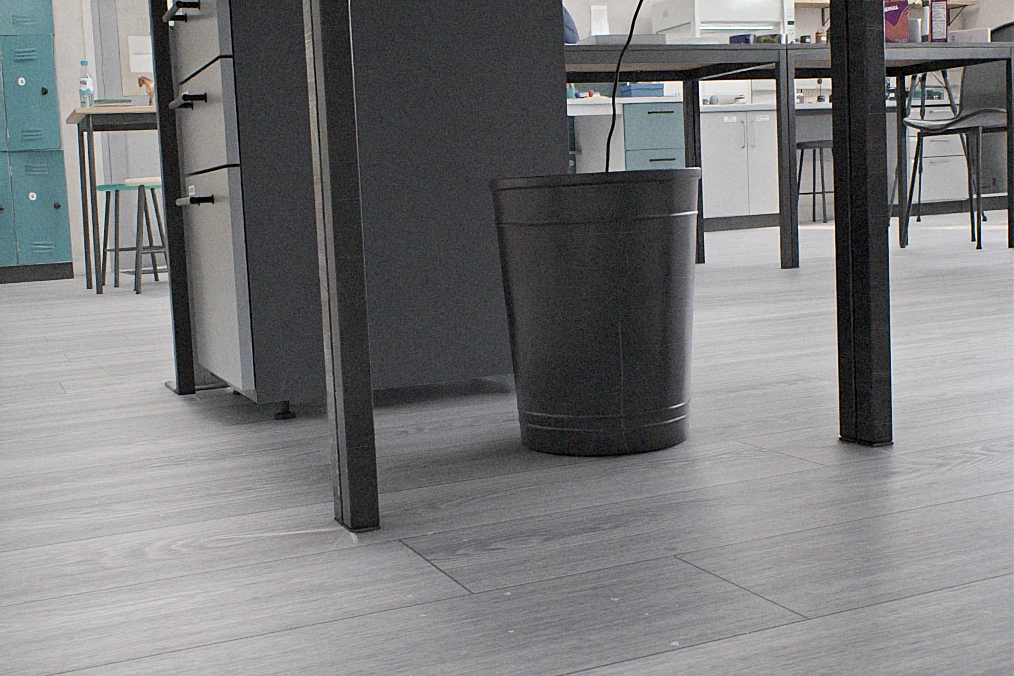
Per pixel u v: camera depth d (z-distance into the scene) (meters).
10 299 5.469
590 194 1.446
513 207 1.501
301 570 1.099
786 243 4.518
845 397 1.499
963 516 1.148
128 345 3.161
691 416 1.727
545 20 2.000
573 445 1.504
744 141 8.573
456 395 2.036
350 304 1.195
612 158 6.793
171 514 1.335
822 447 1.478
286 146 1.847
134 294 5.302
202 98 1.923
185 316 2.216
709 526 1.164
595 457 1.497
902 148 5.498
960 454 1.399
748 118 8.614
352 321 1.197
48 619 1.004
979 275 3.761
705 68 4.921
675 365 1.516
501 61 1.974
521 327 1.528
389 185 1.914
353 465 1.207
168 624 0.975
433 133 1.937
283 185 1.849
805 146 9.048
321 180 1.212
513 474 1.431
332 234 1.188
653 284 1.477
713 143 8.515
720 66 4.824
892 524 1.135
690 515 1.207
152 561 1.156
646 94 6.839
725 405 1.798
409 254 1.934
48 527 1.310
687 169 1.490
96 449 1.742
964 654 0.820
